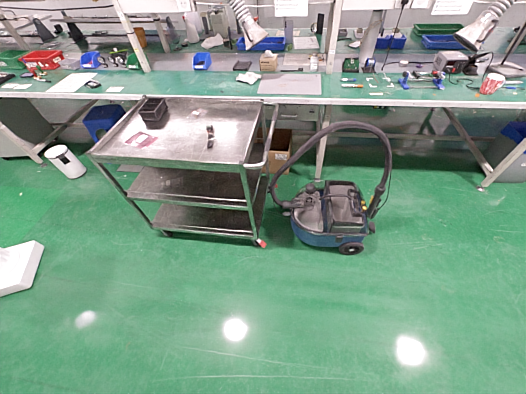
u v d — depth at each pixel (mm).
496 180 1958
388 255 1599
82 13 3861
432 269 1527
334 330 1322
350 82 1536
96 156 1111
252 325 1353
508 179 1939
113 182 1260
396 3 1287
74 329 1371
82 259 1658
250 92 1492
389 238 1682
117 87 1603
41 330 1373
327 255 1614
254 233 1497
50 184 2154
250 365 1232
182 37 2250
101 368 1246
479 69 1596
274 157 1983
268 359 1246
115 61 1816
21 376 1235
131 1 1416
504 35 1992
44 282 1559
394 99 1379
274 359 1245
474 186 1967
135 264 1620
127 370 1236
